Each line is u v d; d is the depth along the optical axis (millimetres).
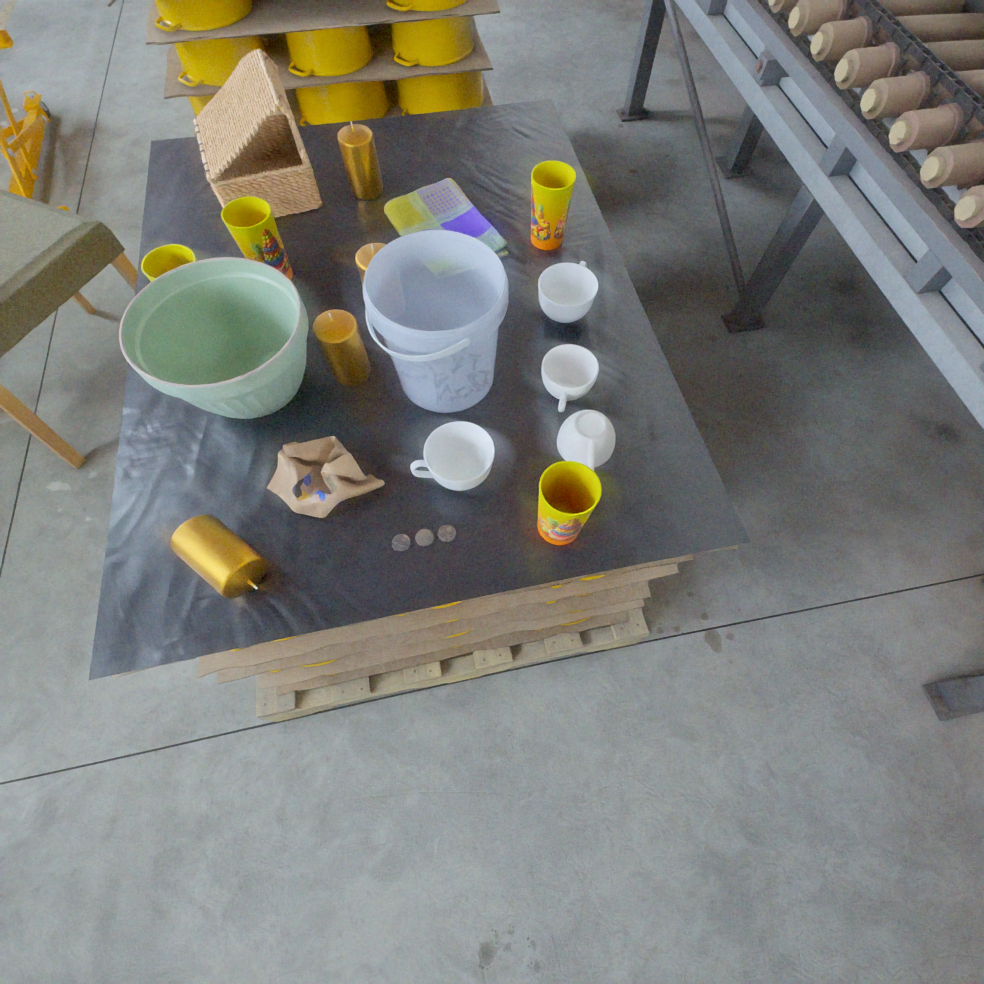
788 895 1207
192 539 684
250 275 813
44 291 1407
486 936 1169
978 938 1173
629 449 830
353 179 1056
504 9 3005
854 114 1064
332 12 1364
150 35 1306
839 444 1744
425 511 779
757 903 1200
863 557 1569
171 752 1325
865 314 2001
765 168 2389
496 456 823
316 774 1304
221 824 1258
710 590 1519
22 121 2354
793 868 1229
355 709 1369
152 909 1187
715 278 2085
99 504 1626
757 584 1528
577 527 693
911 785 1307
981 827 1269
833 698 1393
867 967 1151
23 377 1837
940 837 1259
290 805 1275
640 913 1189
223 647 690
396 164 1146
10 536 1577
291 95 1645
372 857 1230
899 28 951
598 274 1004
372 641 1041
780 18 1206
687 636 1459
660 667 1422
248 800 1279
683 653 1439
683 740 1343
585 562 745
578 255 1027
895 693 1401
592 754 1327
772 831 1260
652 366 906
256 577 705
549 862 1228
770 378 1865
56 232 1434
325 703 1264
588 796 1287
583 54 2804
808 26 1058
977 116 842
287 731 1346
